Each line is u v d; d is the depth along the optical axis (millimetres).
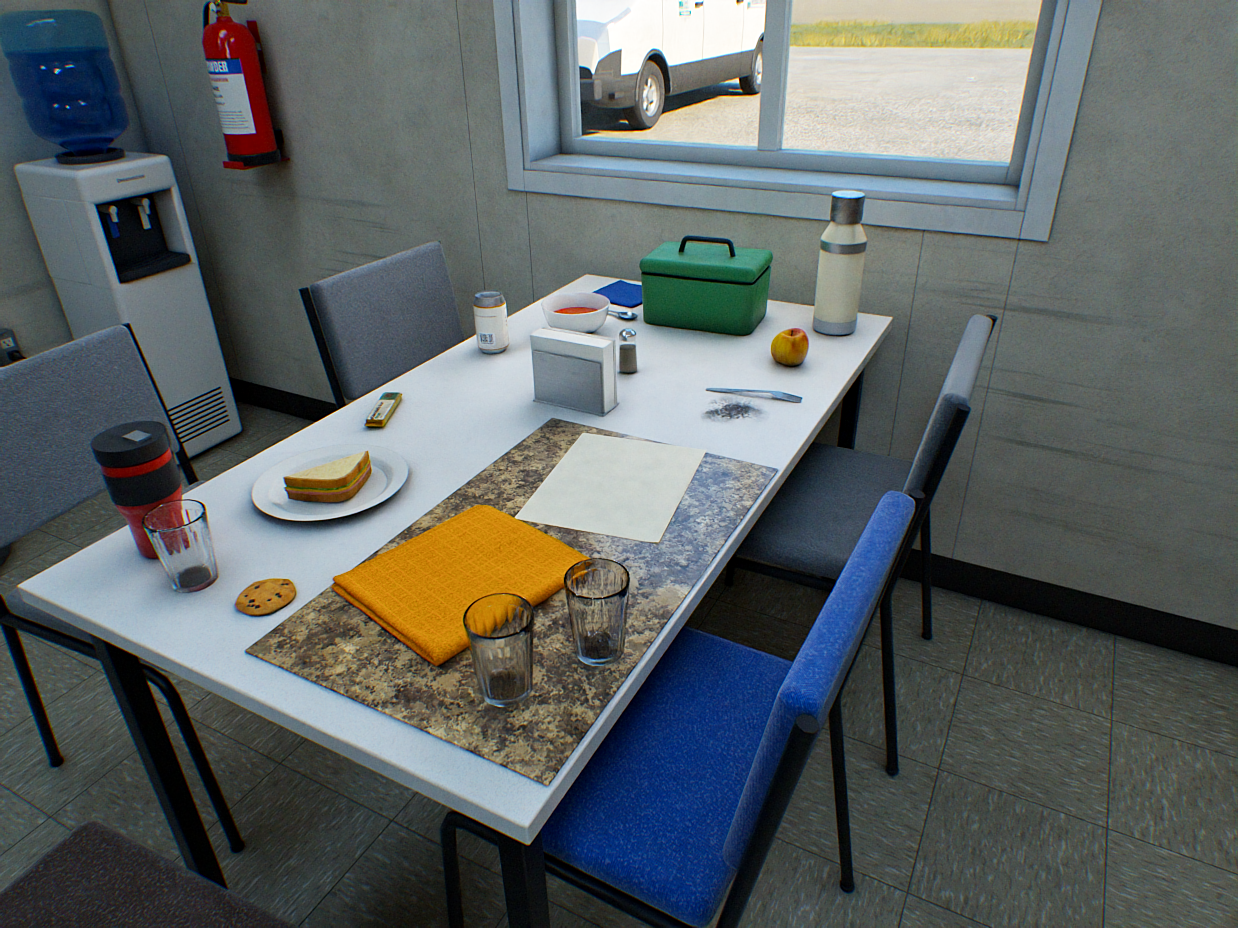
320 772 1760
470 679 939
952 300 1909
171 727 1878
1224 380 1725
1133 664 1983
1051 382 1886
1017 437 1975
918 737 1807
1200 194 1609
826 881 1523
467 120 2302
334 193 2647
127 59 2820
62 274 2665
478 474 1334
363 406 1570
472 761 844
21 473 1550
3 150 2579
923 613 2047
